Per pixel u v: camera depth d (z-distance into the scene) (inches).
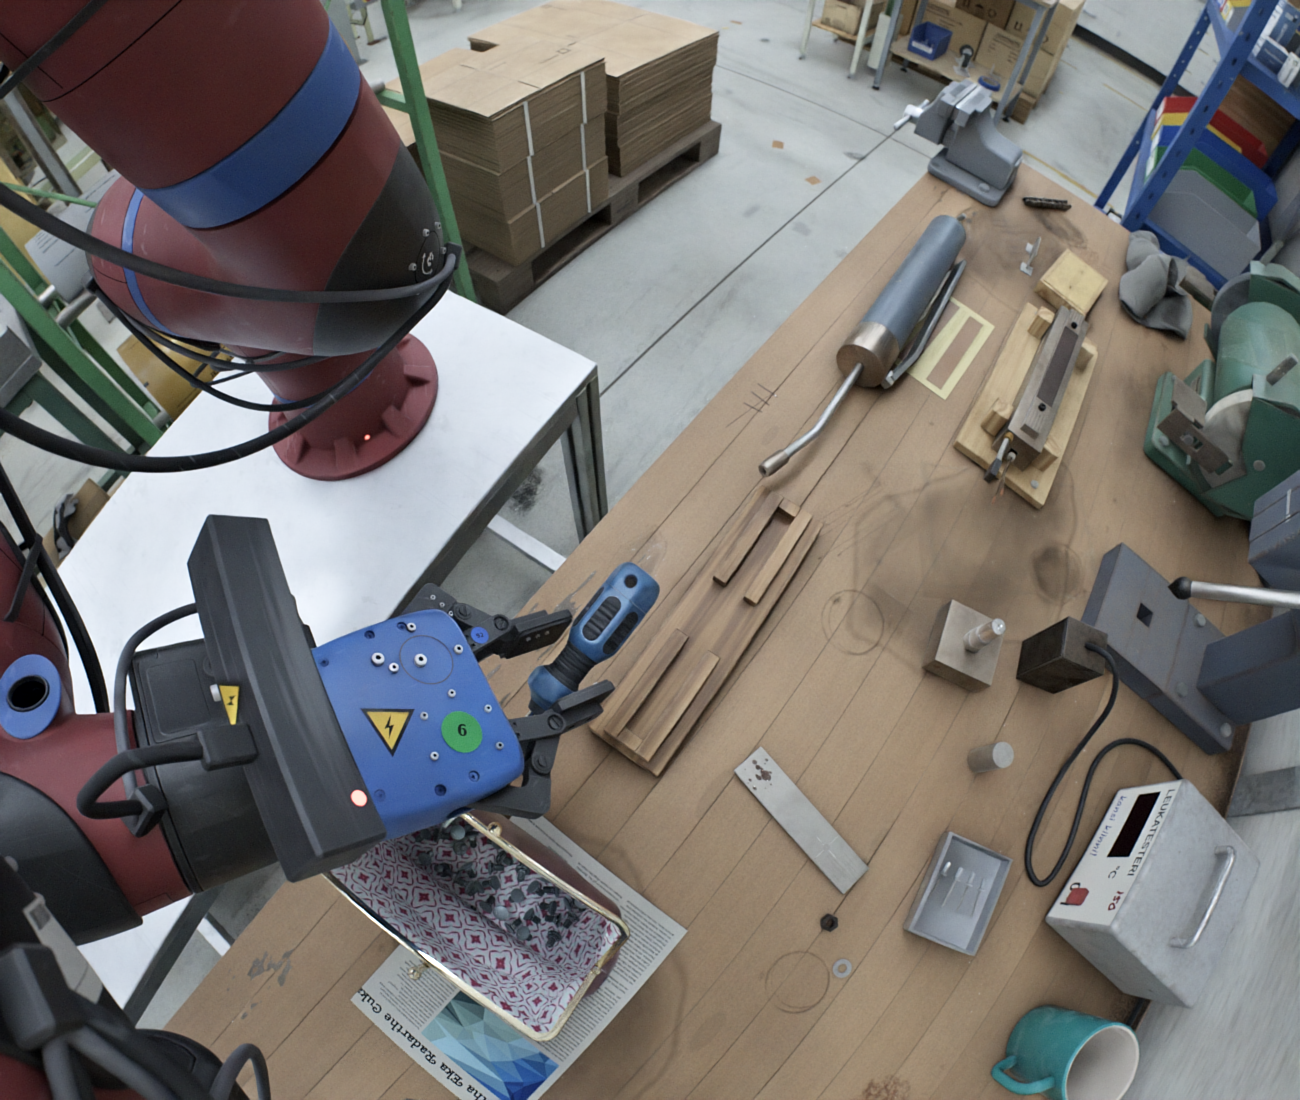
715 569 21.57
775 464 22.09
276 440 9.08
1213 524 23.38
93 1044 2.42
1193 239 32.05
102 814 5.69
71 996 2.50
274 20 5.70
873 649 21.08
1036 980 16.03
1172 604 20.27
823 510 23.25
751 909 17.60
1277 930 12.13
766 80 99.80
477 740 11.10
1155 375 27.08
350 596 22.28
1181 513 23.56
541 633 14.02
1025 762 19.30
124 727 7.13
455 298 28.39
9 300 25.27
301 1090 14.35
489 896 17.41
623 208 77.69
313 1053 14.99
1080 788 18.79
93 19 3.80
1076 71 120.97
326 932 16.83
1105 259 30.97
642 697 19.39
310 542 23.15
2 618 7.77
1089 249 31.22
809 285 75.25
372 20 118.70
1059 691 19.84
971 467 24.18
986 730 19.83
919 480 23.87
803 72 102.31
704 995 16.47
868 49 109.34
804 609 21.68
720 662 20.26
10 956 2.25
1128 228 33.74
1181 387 19.75
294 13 5.97
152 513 23.63
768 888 17.87
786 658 20.97
